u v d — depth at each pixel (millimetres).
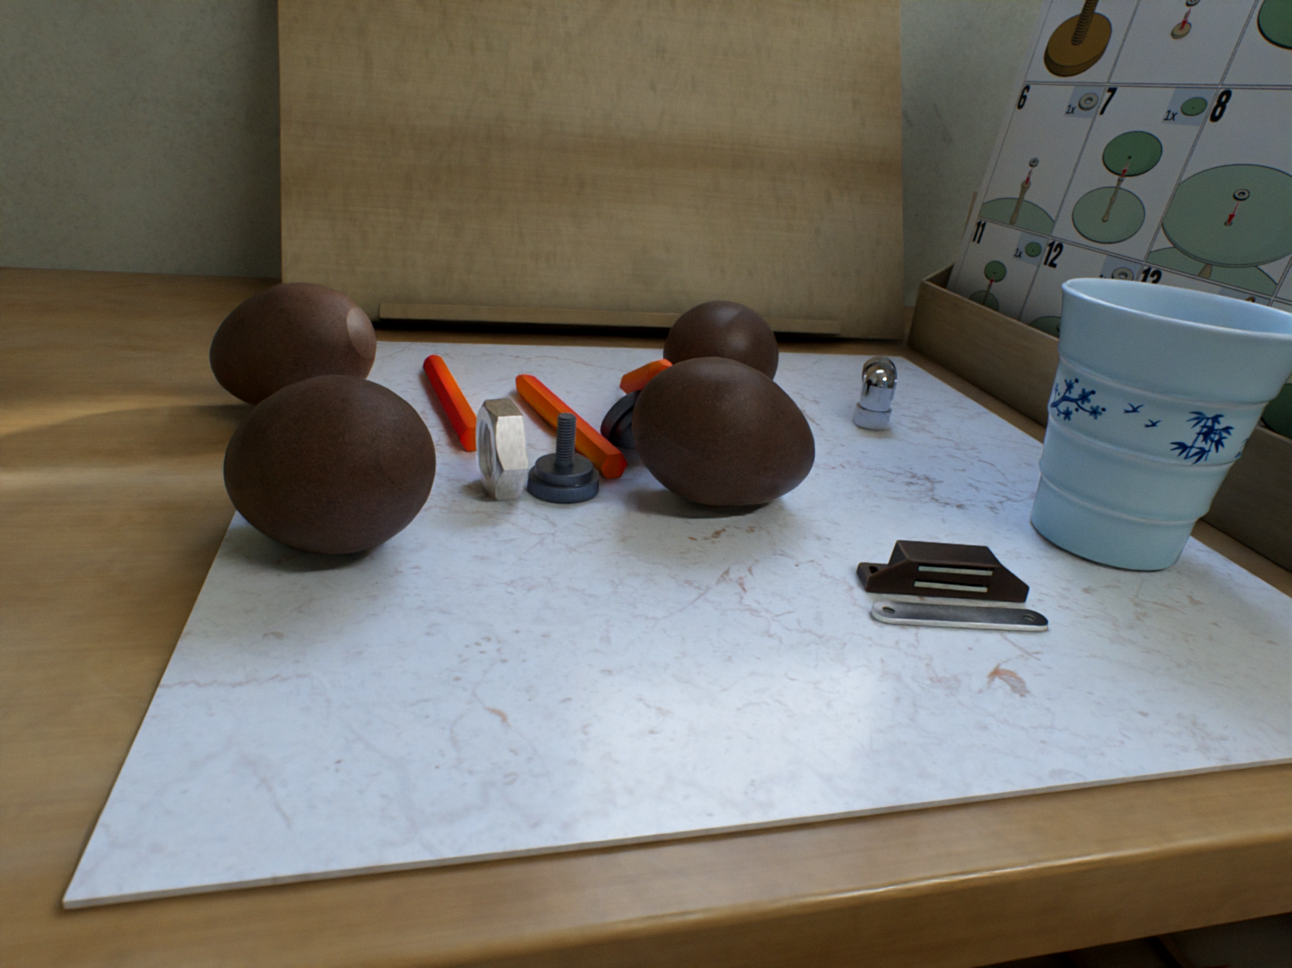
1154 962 470
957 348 582
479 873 183
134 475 335
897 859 197
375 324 561
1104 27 493
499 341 551
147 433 372
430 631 256
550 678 242
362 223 546
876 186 635
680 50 596
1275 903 230
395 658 243
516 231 571
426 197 556
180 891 171
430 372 448
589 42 580
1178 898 218
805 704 242
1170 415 301
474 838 188
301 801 193
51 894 169
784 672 255
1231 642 294
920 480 400
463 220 562
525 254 572
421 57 554
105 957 158
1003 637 283
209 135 606
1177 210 434
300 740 210
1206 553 358
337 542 267
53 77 571
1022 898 201
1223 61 416
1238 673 277
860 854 197
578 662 250
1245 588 332
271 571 278
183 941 162
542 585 286
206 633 245
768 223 614
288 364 366
